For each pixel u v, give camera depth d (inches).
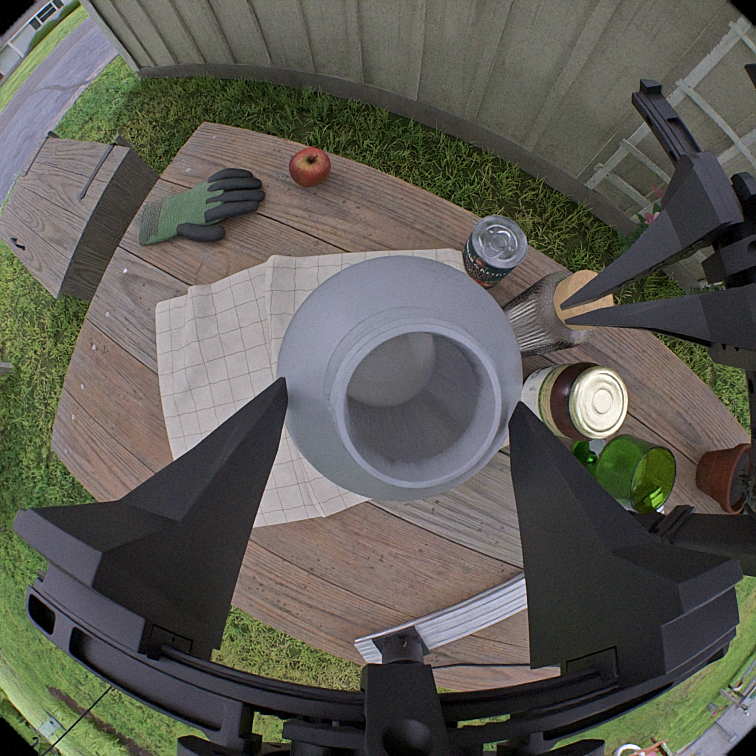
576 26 17.56
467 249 15.64
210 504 2.55
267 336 18.36
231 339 18.34
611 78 22.07
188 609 2.18
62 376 47.96
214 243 18.67
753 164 14.51
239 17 30.56
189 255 18.67
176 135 48.77
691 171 2.62
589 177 40.59
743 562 5.99
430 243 18.54
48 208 27.35
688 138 3.08
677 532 11.49
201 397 18.30
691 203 2.87
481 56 29.25
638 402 18.14
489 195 48.22
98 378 18.50
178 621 1.98
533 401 15.38
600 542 2.26
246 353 18.34
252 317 18.41
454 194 47.63
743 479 13.91
